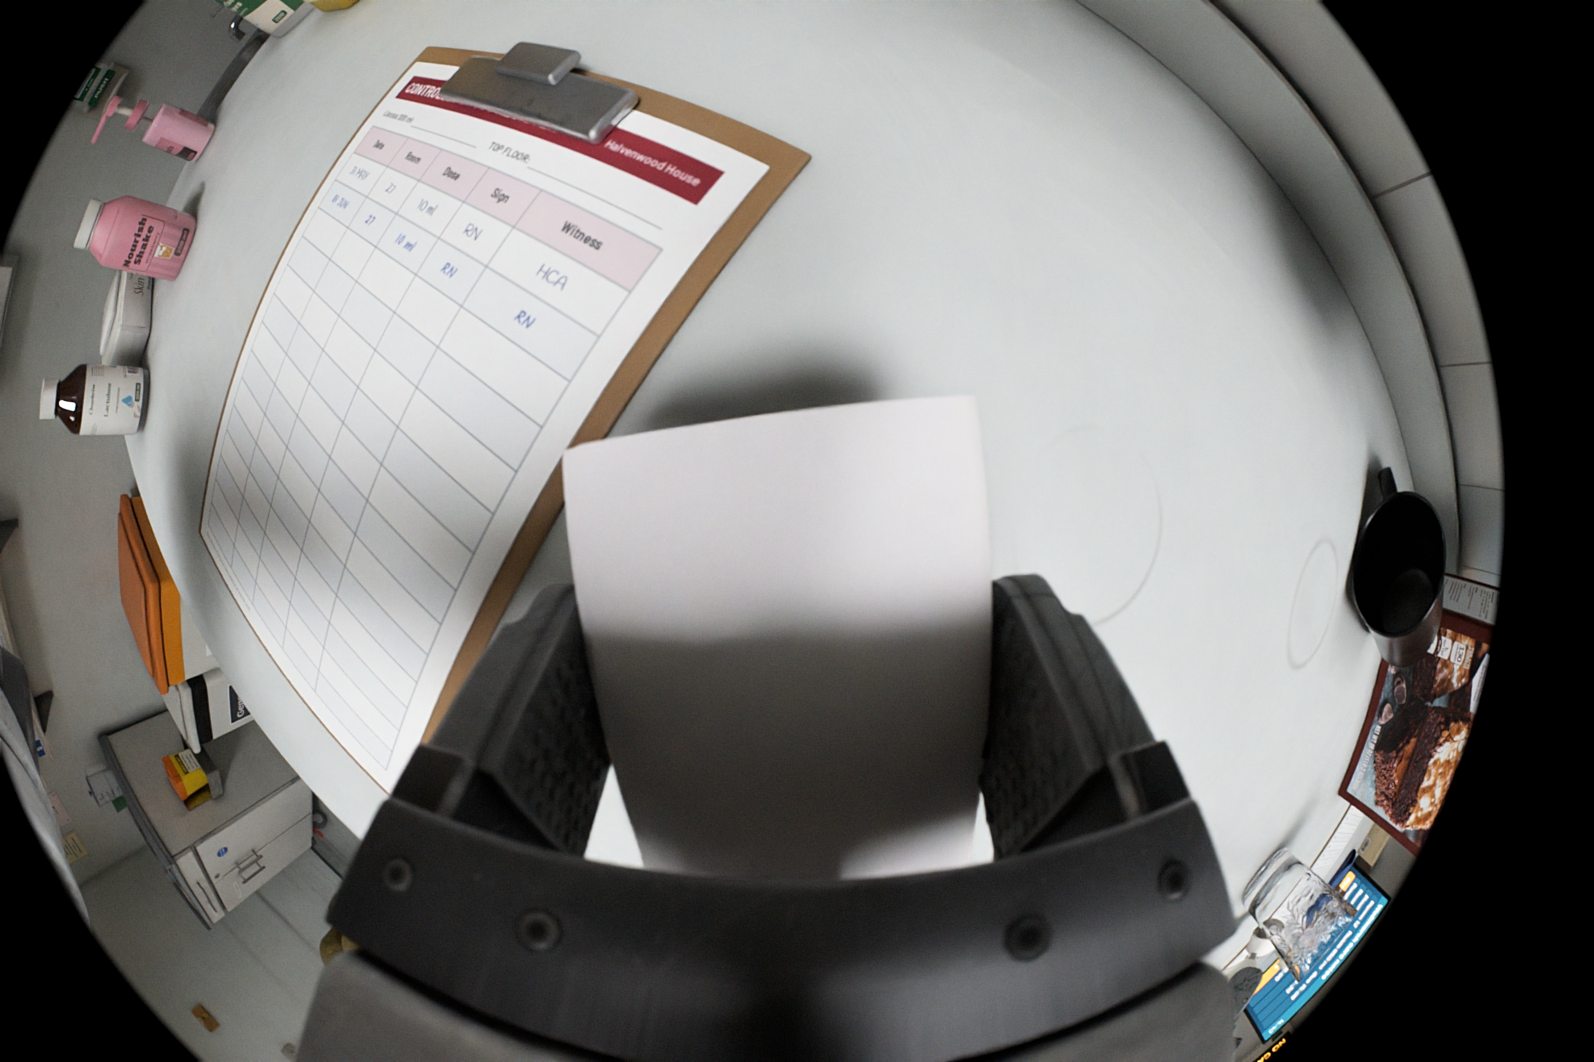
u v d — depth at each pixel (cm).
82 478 33.7
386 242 14.0
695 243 12.9
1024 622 6.8
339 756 16.7
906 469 7.3
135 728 52.8
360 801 16.9
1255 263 10.5
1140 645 12.6
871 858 7.8
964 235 12.4
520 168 13.3
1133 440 12.2
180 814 49.9
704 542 7.6
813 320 13.1
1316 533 10.9
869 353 13.1
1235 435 11.5
